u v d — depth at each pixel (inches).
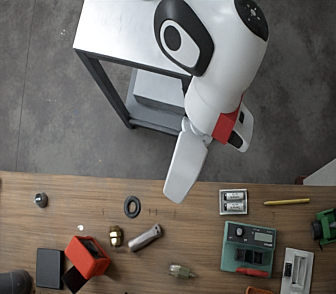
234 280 35.27
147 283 35.89
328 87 73.30
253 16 20.57
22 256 37.26
